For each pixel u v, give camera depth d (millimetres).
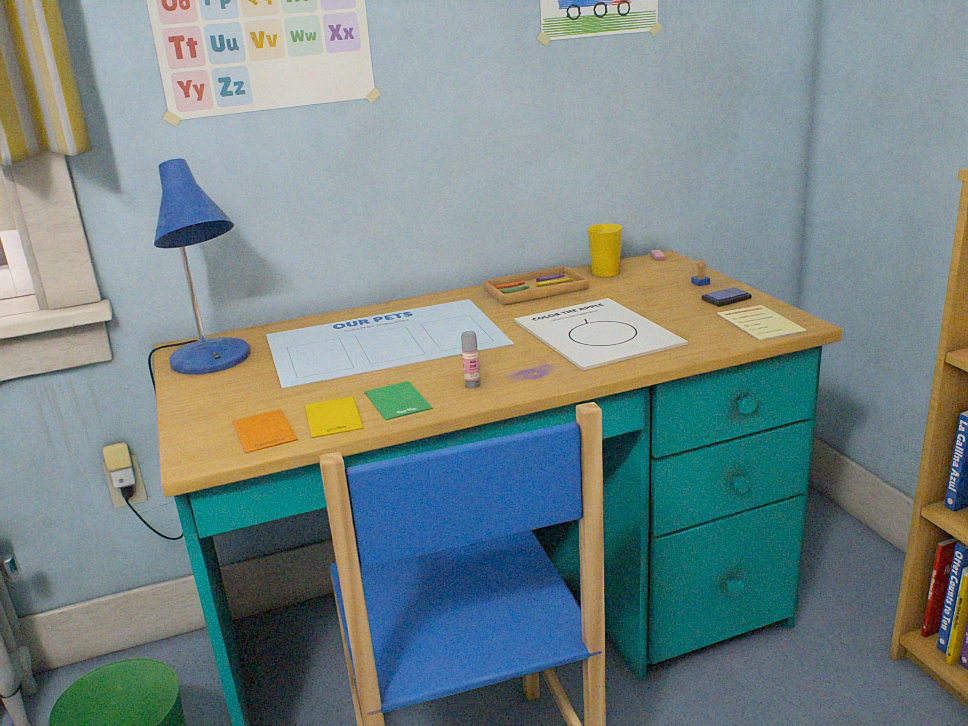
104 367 1774
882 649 1848
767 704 1734
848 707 1711
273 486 1340
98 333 1729
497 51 1826
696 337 1616
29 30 1441
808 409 1680
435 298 1911
